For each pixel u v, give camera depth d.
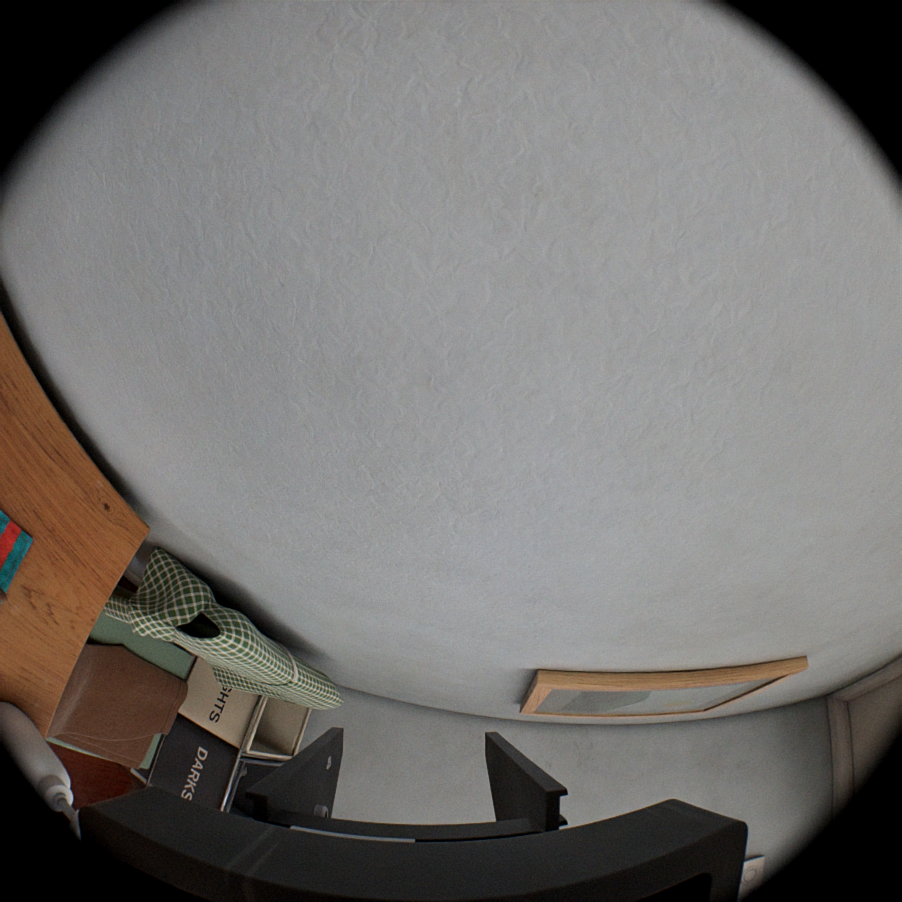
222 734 0.756
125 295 0.162
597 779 0.856
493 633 0.402
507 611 0.347
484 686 0.656
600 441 0.178
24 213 0.111
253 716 0.796
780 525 0.191
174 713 0.668
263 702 0.842
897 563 0.189
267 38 0.068
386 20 0.065
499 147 0.097
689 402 0.150
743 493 0.180
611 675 0.466
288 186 0.115
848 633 0.317
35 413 0.220
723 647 0.362
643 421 0.164
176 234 0.133
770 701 0.714
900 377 0.095
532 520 0.234
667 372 0.143
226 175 0.112
